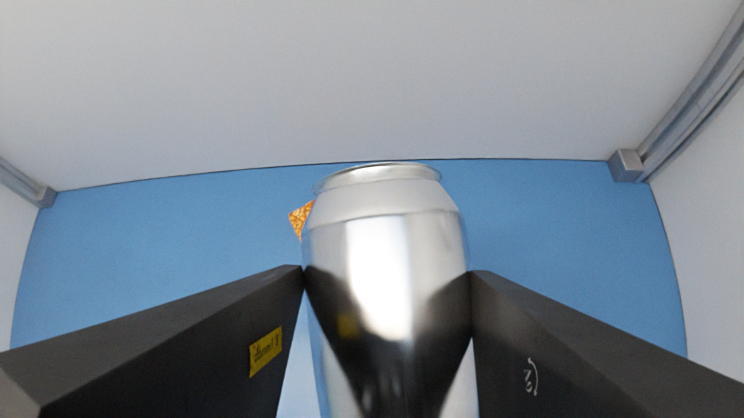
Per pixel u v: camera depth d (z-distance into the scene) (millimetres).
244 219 386
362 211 94
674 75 213
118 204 424
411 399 80
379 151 386
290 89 289
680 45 177
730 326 175
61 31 166
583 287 307
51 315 341
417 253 91
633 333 272
